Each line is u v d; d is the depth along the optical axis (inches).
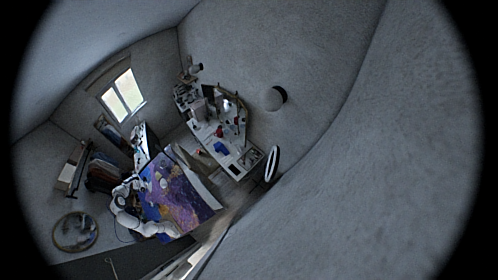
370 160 2.37
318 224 3.35
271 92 21.38
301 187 12.96
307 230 3.67
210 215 28.37
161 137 86.05
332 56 9.13
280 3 5.43
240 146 52.98
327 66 11.59
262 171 67.95
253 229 12.24
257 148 52.61
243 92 35.36
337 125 13.31
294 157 36.37
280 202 15.88
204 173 54.54
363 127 4.41
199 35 25.96
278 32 12.71
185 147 84.14
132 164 56.55
